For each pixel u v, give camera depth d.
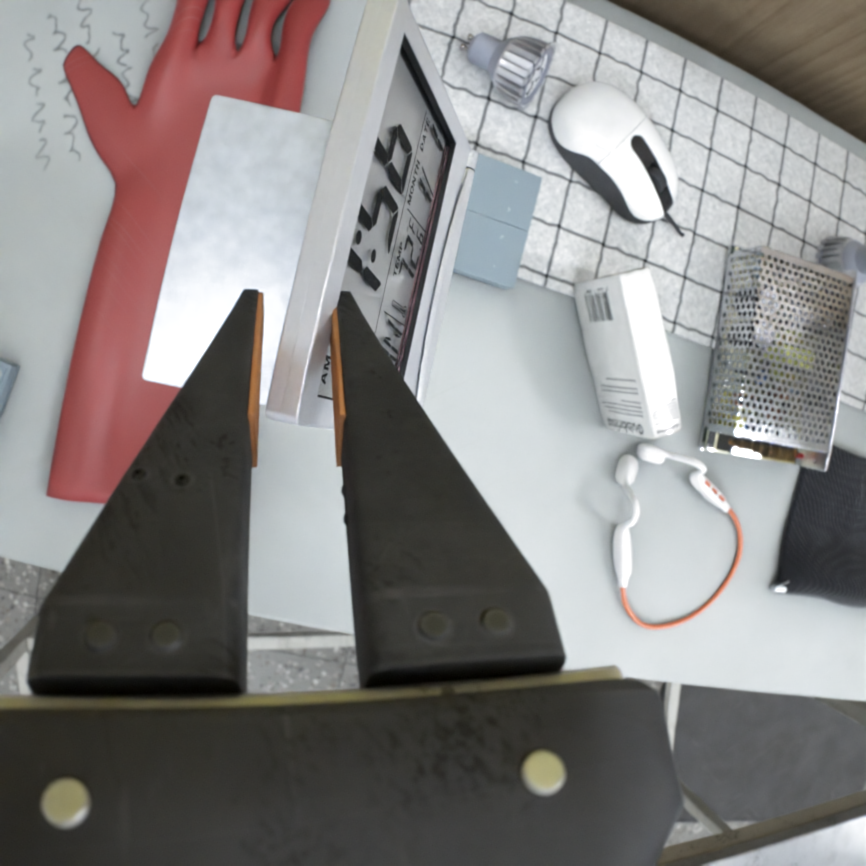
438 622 0.097
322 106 0.406
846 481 0.528
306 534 0.430
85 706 0.086
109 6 0.366
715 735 1.498
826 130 0.501
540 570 0.471
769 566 0.521
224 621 0.093
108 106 0.369
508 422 0.455
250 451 0.129
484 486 0.455
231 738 0.077
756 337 0.449
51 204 0.372
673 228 0.468
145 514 0.103
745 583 0.517
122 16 0.369
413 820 0.074
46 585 1.121
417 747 0.080
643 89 0.453
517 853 0.073
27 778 0.068
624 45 0.447
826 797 1.629
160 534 0.101
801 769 1.589
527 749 0.082
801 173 0.493
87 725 0.074
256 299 0.153
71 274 0.380
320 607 0.436
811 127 0.496
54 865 0.063
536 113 0.436
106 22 0.367
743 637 0.522
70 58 0.362
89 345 0.376
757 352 0.447
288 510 0.426
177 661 0.087
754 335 0.448
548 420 0.462
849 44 0.426
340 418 0.130
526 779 0.078
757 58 0.483
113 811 0.068
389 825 0.073
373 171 0.168
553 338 0.457
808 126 0.496
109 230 0.375
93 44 0.367
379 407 0.131
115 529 0.100
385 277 0.195
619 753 0.083
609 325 0.415
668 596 0.499
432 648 0.095
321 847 0.070
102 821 0.067
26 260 0.372
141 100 0.374
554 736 0.084
